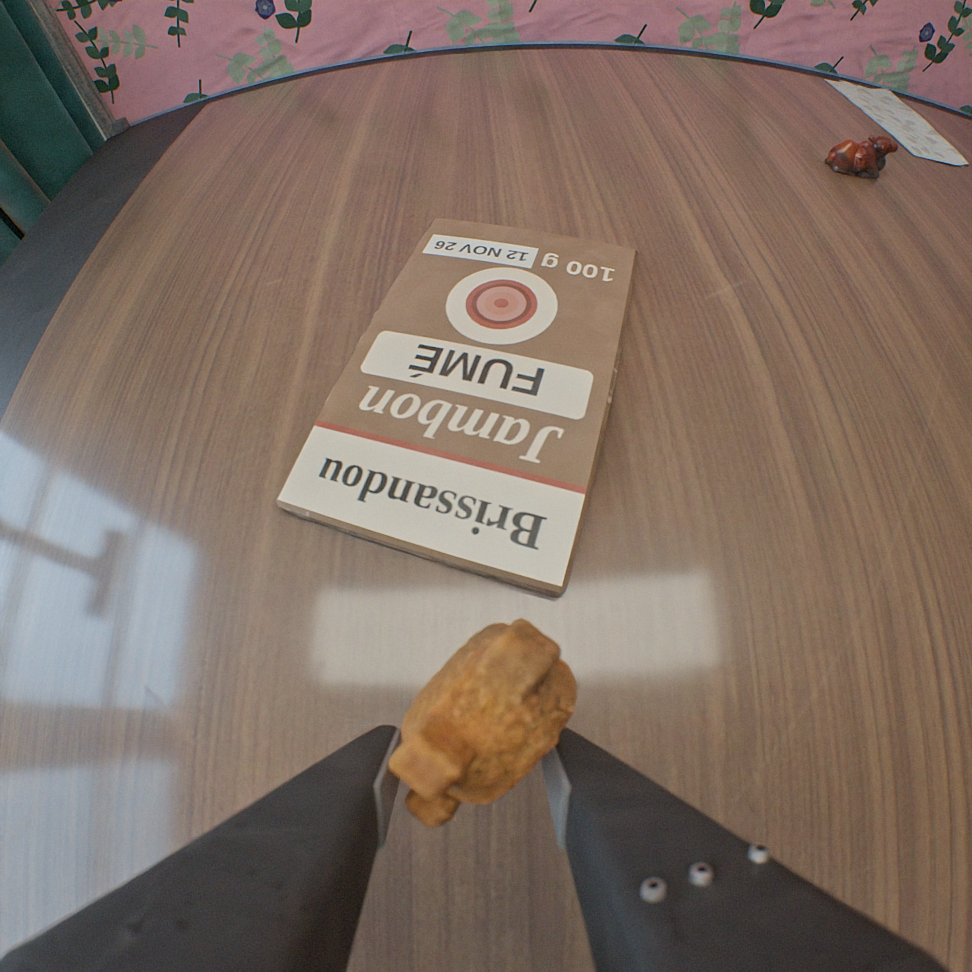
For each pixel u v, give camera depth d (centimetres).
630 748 15.7
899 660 15.6
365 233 29.3
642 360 23.1
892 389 21.4
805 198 29.4
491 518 18.8
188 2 37.8
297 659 18.0
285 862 5.2
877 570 17.4
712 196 29.4
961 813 12.2
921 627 16.0
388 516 19.1
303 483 20.1
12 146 43.0
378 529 18.9
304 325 25.9
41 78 39.3
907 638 15.9
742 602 17.6
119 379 25.9
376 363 22.6
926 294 24.6
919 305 24.1
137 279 30.6
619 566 18.8
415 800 9.0
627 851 5.6
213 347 26.0
